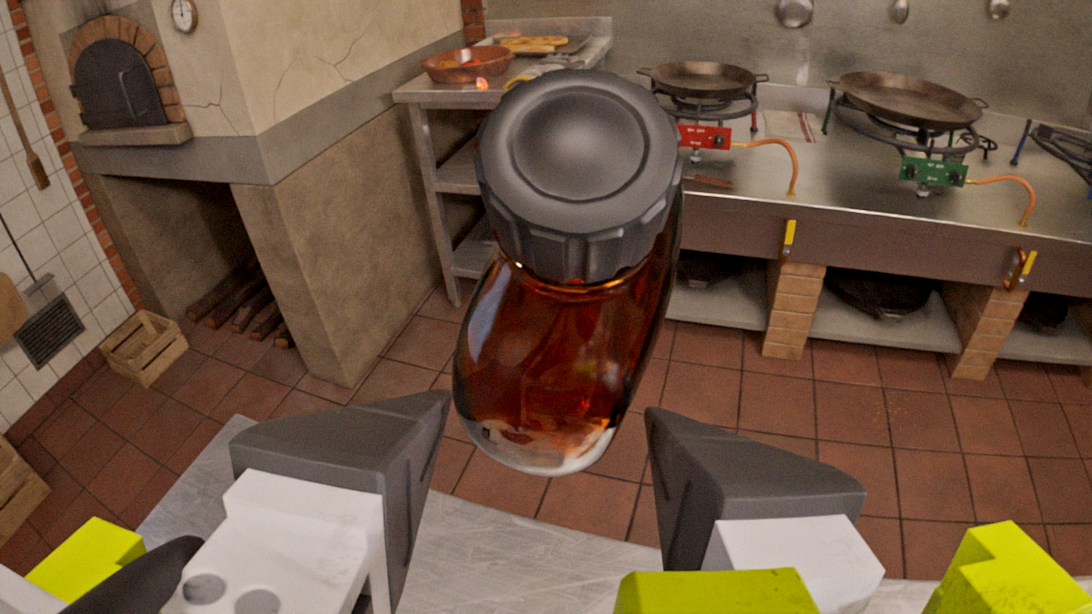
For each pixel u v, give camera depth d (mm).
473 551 422
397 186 1911
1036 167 1431
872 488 1224
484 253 2064
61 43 1382
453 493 1406
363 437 84
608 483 1390
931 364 1549
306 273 1504
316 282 1550
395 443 83
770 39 1809
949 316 1554
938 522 1082
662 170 74
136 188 1885
